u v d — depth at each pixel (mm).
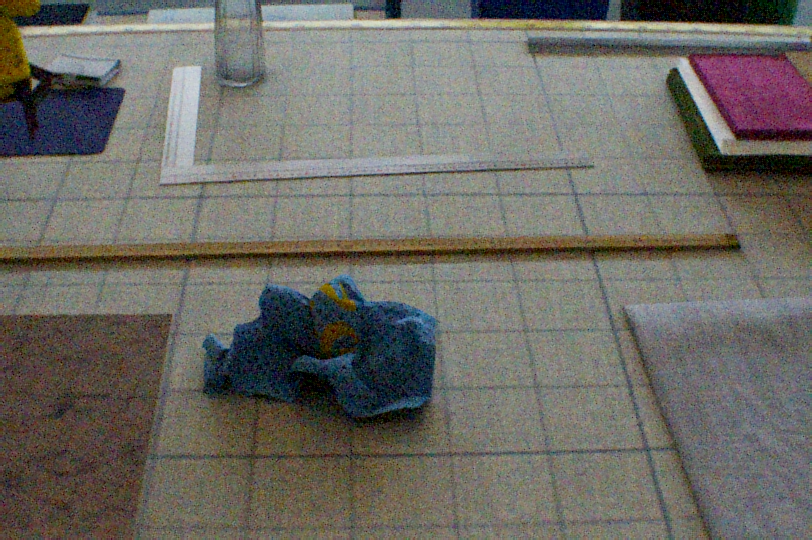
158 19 3845
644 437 1254
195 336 1384
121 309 1424
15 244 1535
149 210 1604
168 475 1199
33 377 1316
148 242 1542
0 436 1236
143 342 1371
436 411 1285
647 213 1615
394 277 1485
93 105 1850
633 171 1706
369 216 1598
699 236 1557
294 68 1964
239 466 1212
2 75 1428
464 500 1178
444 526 1149
